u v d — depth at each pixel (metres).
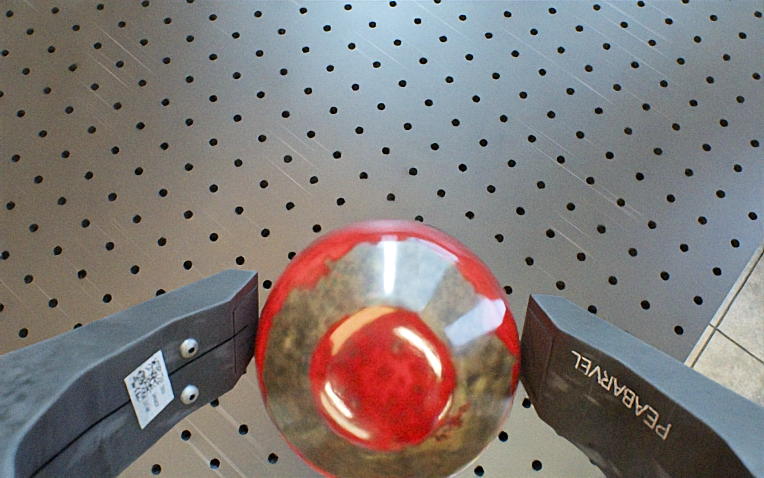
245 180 0.269
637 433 0.072
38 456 0.053
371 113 0.280
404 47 0.291
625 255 0.257
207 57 0.290
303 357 0.089
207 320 0.087
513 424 0.235
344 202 0.275
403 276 0.091
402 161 0.272
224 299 0.091
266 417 0.236
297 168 0.271
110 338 0.072
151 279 0.254
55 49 0.292
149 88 0.285
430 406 0.084
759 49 0.290
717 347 0.940
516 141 0.275
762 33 0.293
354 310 0.087
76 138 0.276
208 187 0.268
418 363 0.084
